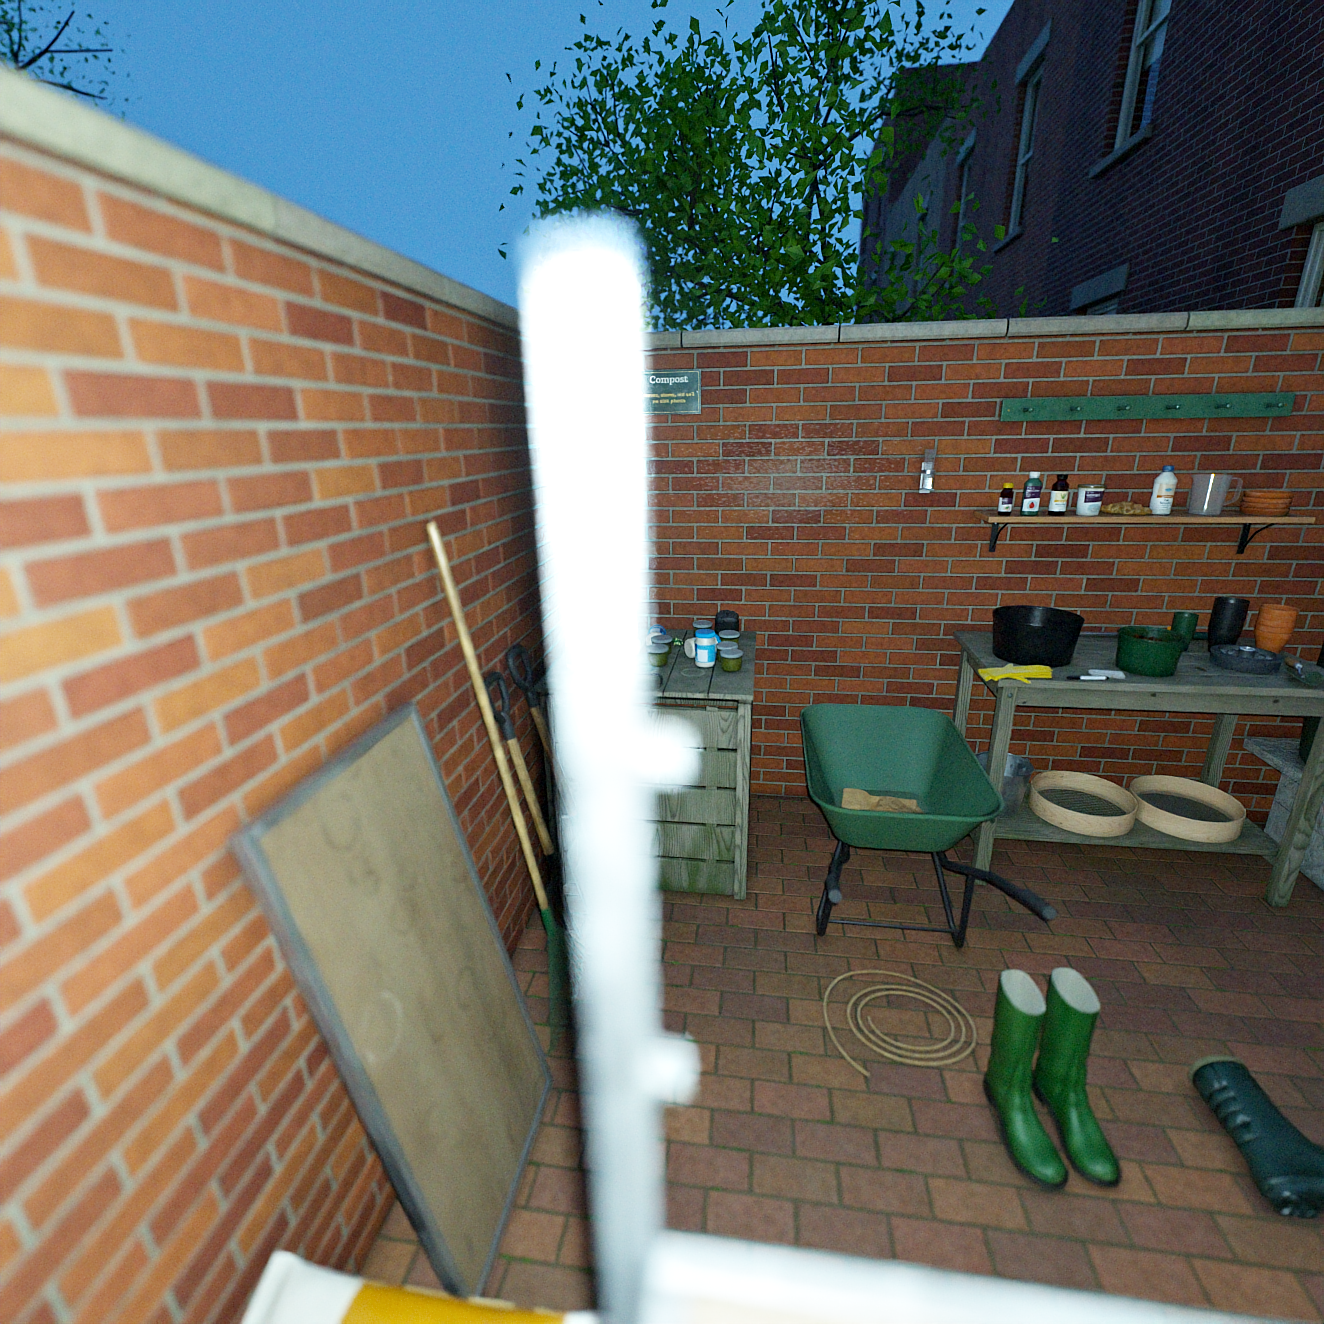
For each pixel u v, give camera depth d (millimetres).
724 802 2480
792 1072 1891
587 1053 1959
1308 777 2351
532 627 2437
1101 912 2484
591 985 359
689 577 3022
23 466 743
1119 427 2596
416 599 1604
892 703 3075
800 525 2885
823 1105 1796
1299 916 2450
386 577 1470
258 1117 1139
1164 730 2938
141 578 889
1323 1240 1486
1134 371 2530
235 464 1041
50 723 780
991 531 2777
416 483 1584
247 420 1064
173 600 938
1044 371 2572
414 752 1523
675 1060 387
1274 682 2274
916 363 2628
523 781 2109
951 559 2842
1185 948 2308
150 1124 928
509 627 2213
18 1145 760
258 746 1108
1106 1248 1475
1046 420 2607
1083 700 2367
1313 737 2564
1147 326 2459
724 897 2598
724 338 2670
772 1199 1580
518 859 2356
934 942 2355
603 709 306
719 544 2959
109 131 801
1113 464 2639
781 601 2998
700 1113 1782
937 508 2785
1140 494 2659
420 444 1598
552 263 250
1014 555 2797
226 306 1014
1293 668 2399
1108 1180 1579
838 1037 1996
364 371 1366
